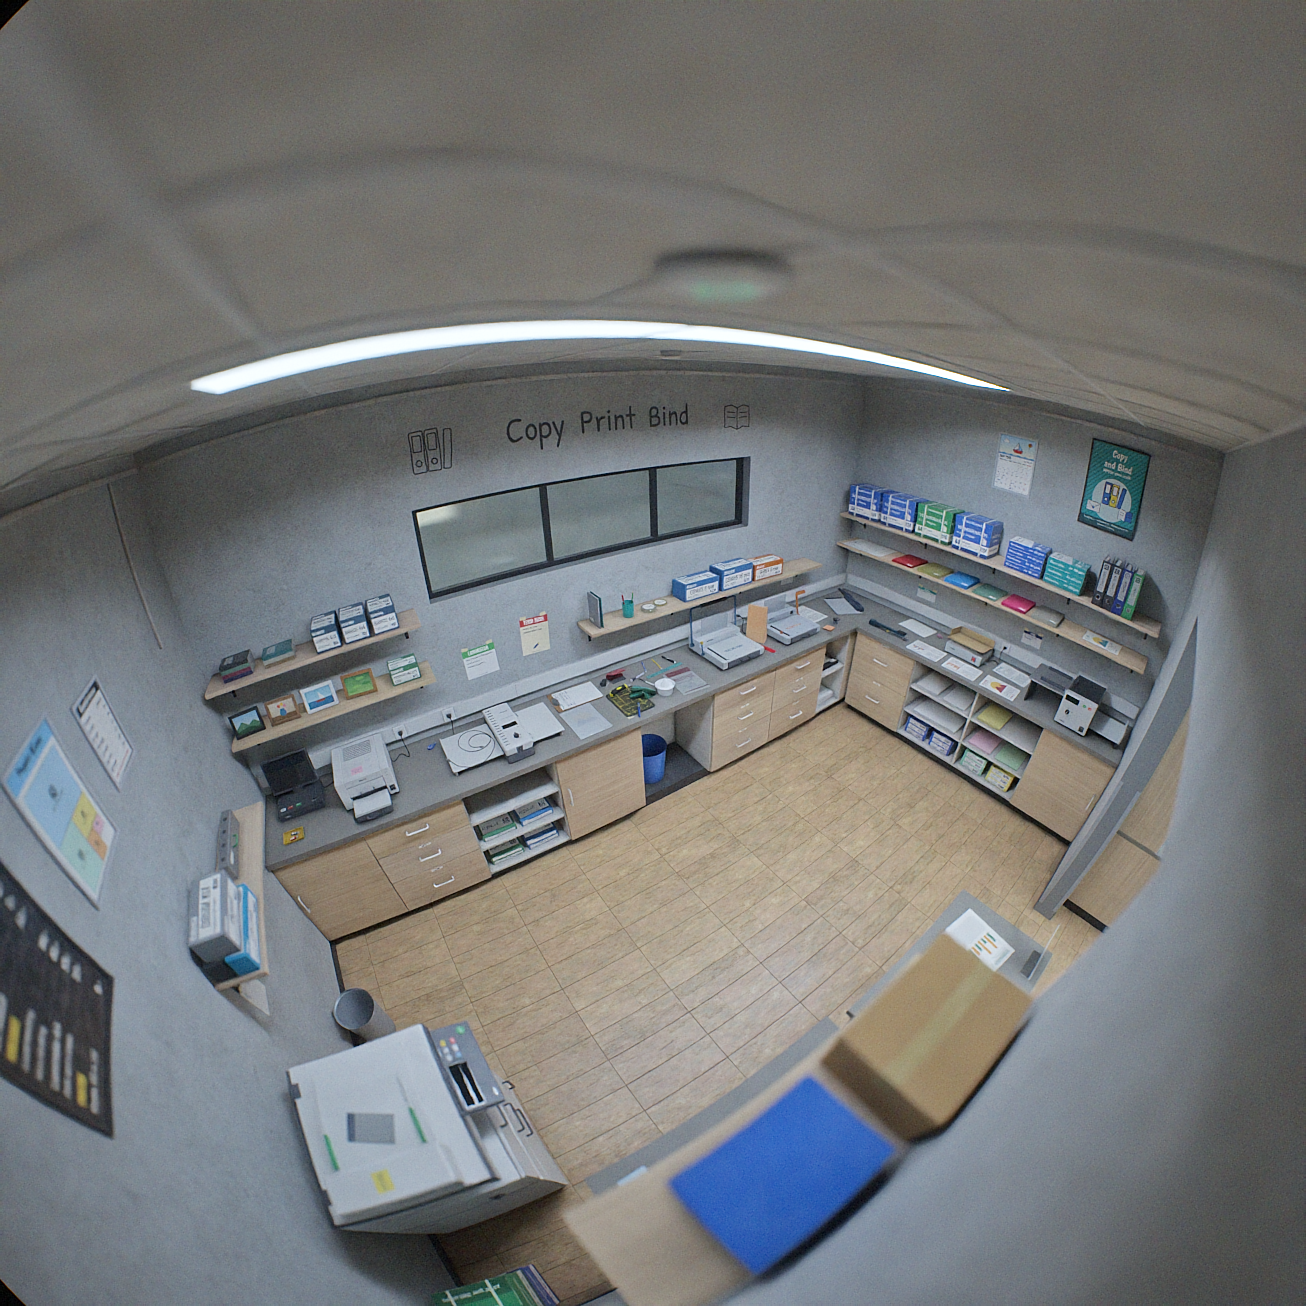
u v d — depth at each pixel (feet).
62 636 2.627
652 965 8.456
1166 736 5.715
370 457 7.094
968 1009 2.504
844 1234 1.437
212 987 3.327
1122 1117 0.622
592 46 0.363
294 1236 1.636
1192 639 5.084
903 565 13.011
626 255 1.631
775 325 3.797
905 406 12.177
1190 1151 0.291
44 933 1.329
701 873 10.357
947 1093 2.032
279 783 7.605
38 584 2.261
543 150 0.694
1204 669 3.138
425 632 8.957
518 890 9.893
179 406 2.615
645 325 3.641
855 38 0.308
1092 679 9.600
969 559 12.180
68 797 2.226
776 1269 1.471
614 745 10.307
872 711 14.330
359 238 0.957
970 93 0.364
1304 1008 0.265
